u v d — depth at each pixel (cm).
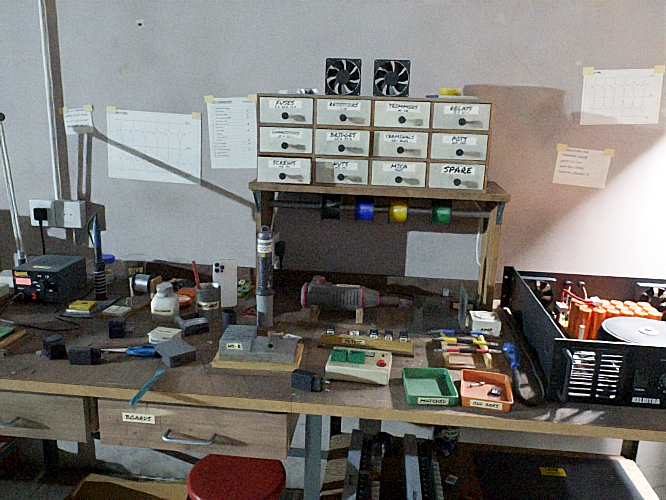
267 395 122.8
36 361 134.9
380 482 175.3
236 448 129.5
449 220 170.9
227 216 192.2
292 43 177.0
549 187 179.5
